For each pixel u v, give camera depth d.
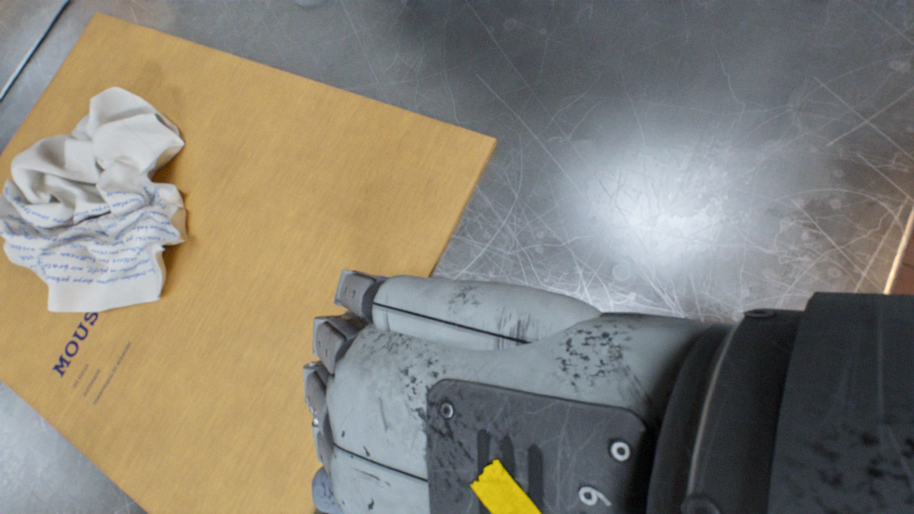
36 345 0.268
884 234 0.177
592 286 0.200
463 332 0.075
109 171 0.261
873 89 0.192
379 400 0.078
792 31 0.208
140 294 0.254
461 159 0.229
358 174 0.242
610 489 0.053
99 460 0.236
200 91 0.291
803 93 0.199
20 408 0.265
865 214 0.181
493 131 0.234
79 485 0.240
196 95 0.291
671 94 0.214
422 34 0.263
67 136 0.266
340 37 0.278
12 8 0.335
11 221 0.247
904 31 0.195
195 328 0.243
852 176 0.185
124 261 0.265
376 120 0.249
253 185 0.259
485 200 0.224
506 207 0.221
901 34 0.195
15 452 0.257
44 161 0.250
